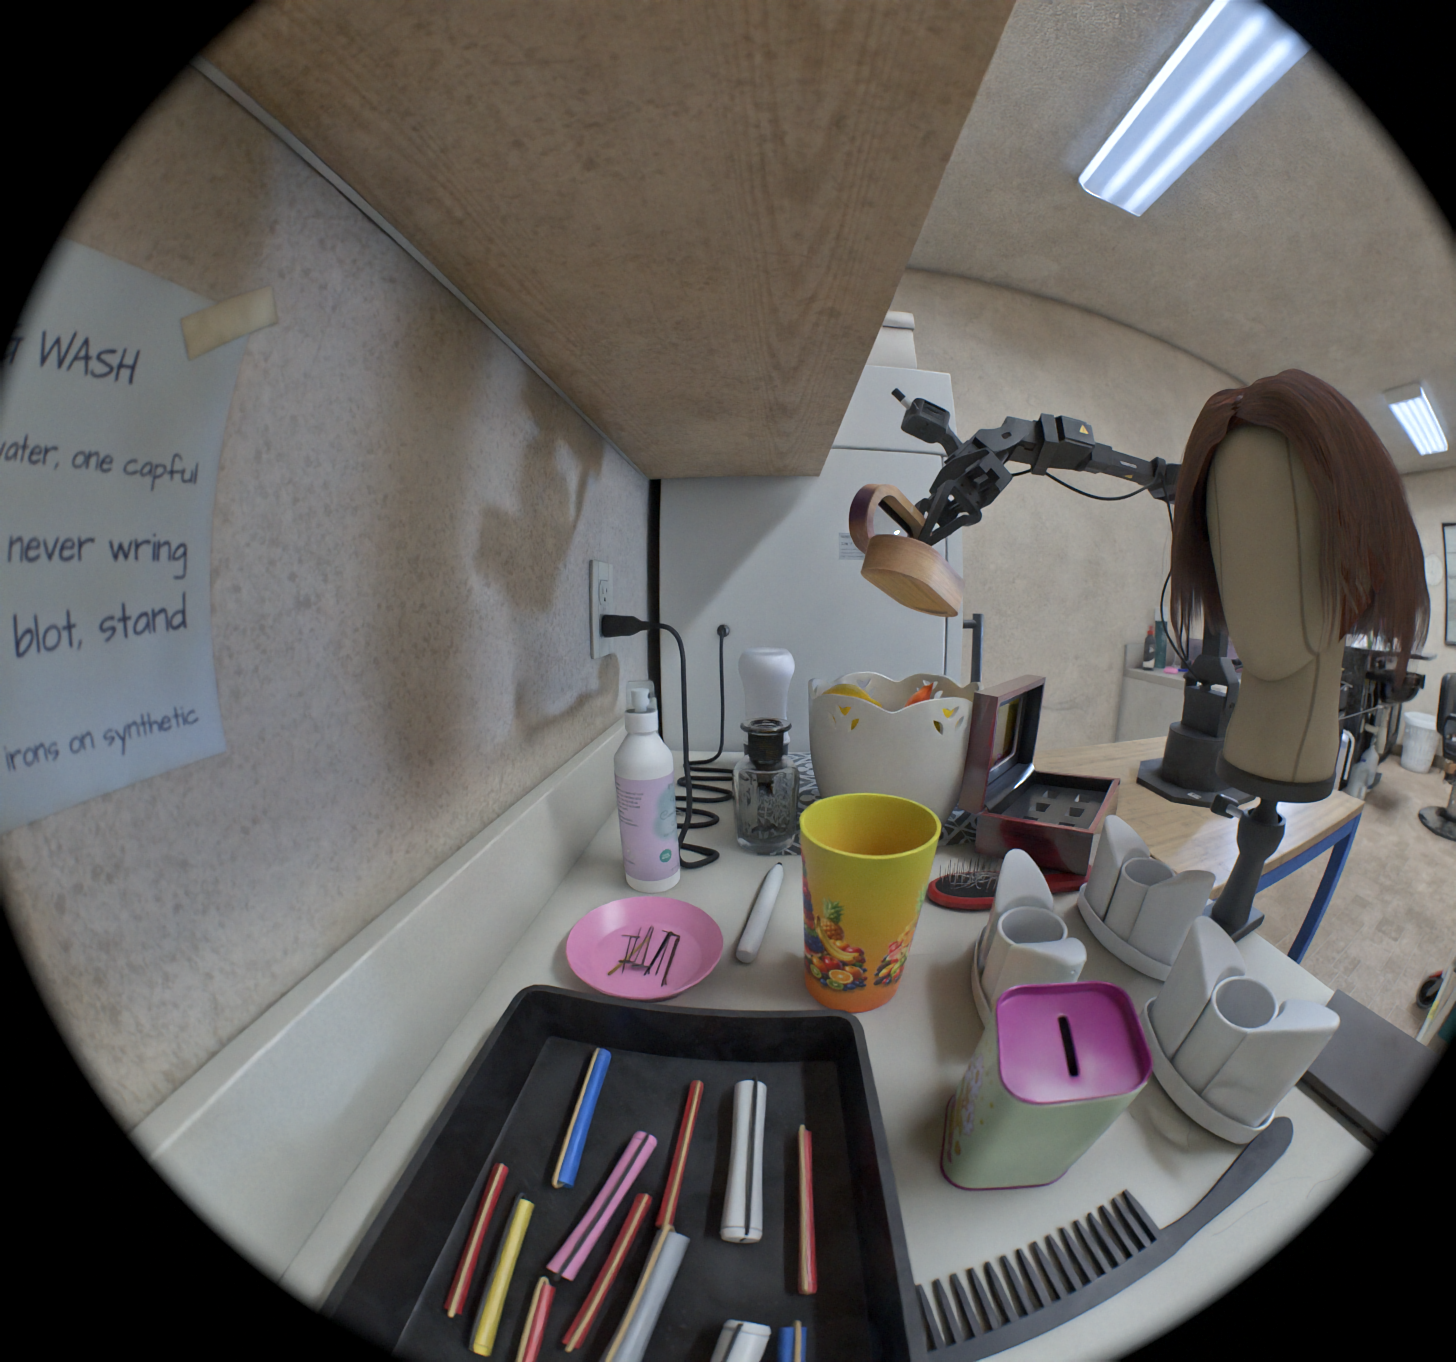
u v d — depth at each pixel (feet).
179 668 0.224
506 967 0.759
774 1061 0.581
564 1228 0.204
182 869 0.174
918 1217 0.239
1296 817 0.870
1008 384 4.383
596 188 0.470
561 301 0.776
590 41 0.192
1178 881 0.585
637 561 2.292
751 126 0.373
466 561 0.880
